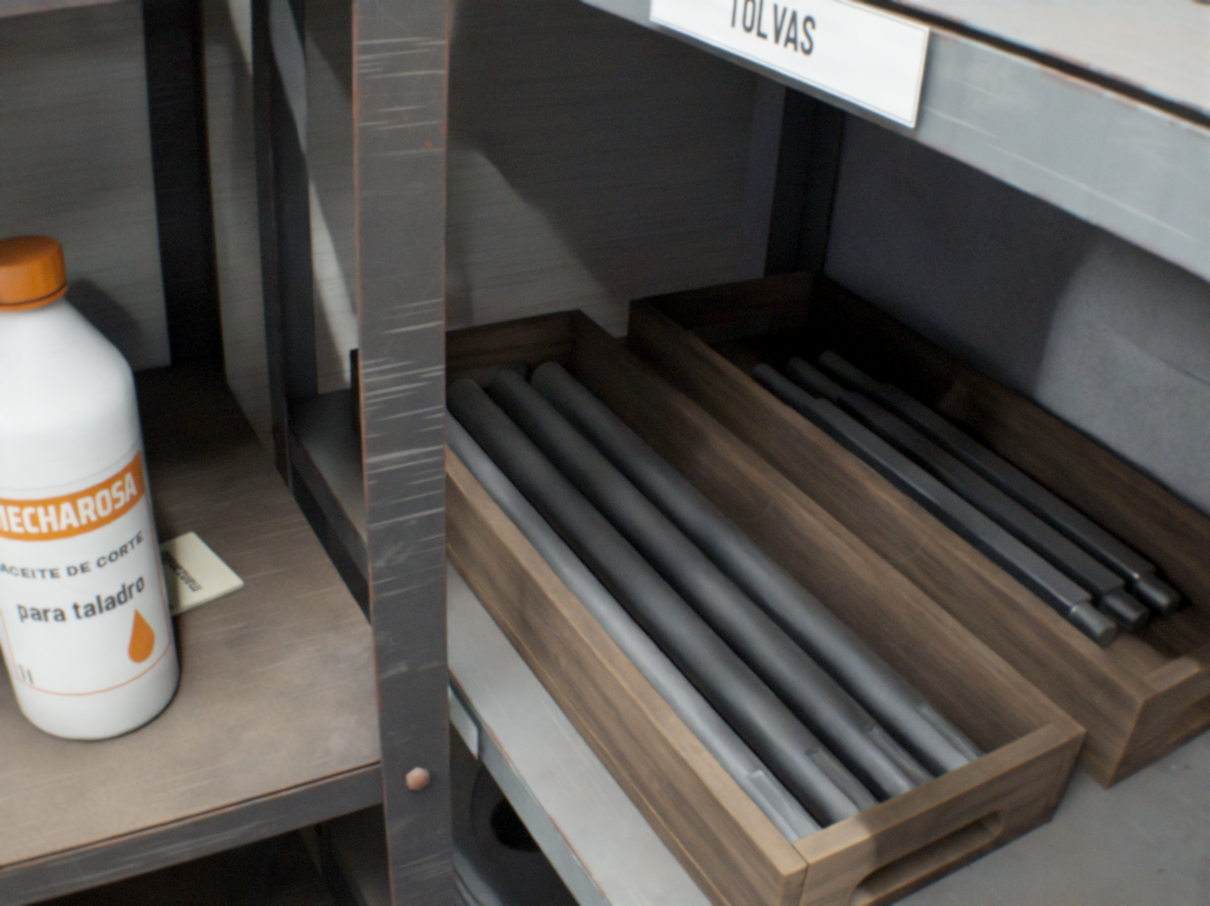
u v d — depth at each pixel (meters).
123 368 0.517
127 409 0.514
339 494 0.768
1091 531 0.730
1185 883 0.529
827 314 0.961
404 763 0.581
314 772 0.564
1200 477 0.744
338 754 0.576
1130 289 0.764
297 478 0.900
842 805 0.524
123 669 0.552
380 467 0.495
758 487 0.710
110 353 0.513
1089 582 0.688
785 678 0.599
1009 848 0.549
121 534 0.526
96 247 0.843
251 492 0.762
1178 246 0.213
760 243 1.110
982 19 0.249
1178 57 0.241
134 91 0.804
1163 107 0.709
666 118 1.035
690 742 0.516
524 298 1.051
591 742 0.589
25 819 0.517
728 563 0.684
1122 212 0.223
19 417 0.475
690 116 1.046
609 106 1.002
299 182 0.794
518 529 0.690
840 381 0.908
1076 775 0.592
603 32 0.966
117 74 0.793
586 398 0.819
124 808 0.531
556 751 0.590
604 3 0.370
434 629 0.550
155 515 0.732
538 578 0.608
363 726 0.594
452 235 0.988
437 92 0.431
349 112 0.894
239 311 0.925
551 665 0.612
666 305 0.907
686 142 1.057
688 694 0.577
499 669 0.639
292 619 0.660
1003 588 0.625
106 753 0.559
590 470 0.746
